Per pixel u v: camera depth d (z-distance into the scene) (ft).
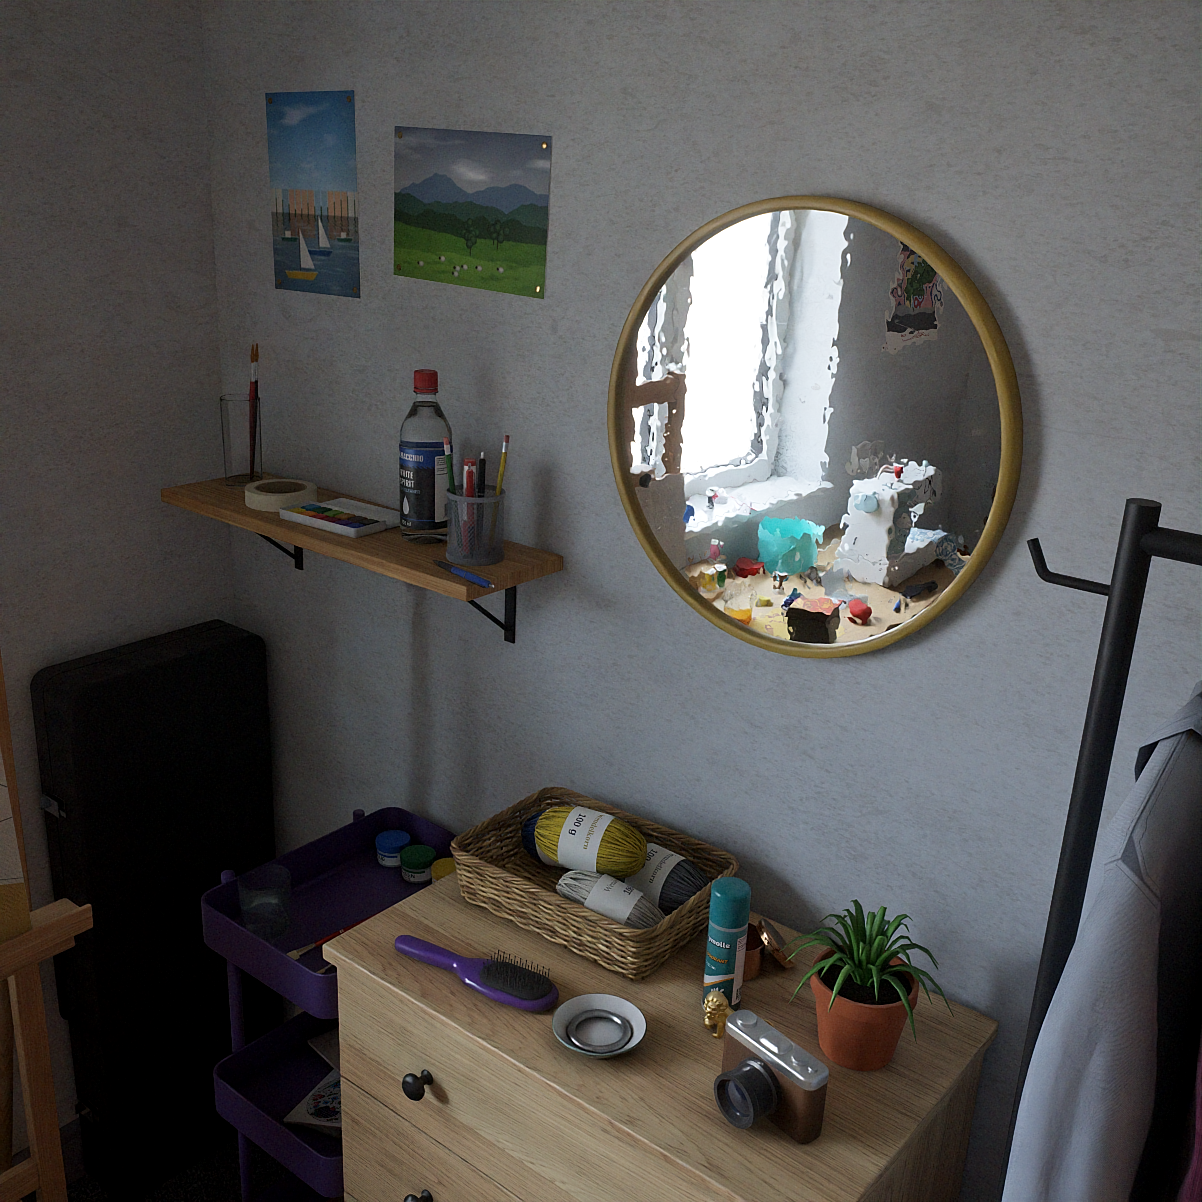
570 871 5.272
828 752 5.202
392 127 5.932
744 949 4.810
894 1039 4.576
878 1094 4.493
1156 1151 3.711
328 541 5.932
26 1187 6.344
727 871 5.373
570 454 5.709
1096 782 3.567
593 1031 4.714
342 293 6.412
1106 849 2.967
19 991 6.033
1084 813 3.602
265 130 6.502
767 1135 4.278
